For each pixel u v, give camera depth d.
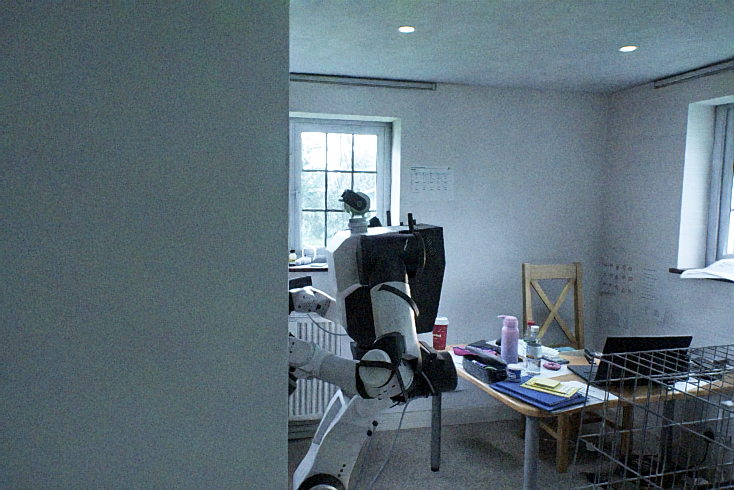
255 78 0.929
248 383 0.971
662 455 2.860
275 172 0.950
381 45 2.458
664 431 2.845
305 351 1.253
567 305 3.561
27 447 0.897
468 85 3.271
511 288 3.455
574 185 3.497
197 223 0.927
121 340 0.916
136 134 0.894
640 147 3.228
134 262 0.910
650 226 3.153
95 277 0.898
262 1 0.921
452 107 3.259
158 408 0.939
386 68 2.887
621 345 2.184
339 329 3.093
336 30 2.251
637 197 3.252
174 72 0.899
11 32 0.842
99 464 0.925
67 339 0.897
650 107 3.153
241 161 0.935
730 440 2.660
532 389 2.135
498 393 2.175
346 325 1.460
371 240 1.259
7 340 0.877
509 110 3.347
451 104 3.256
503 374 2.265
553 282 3.522
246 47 0.921
